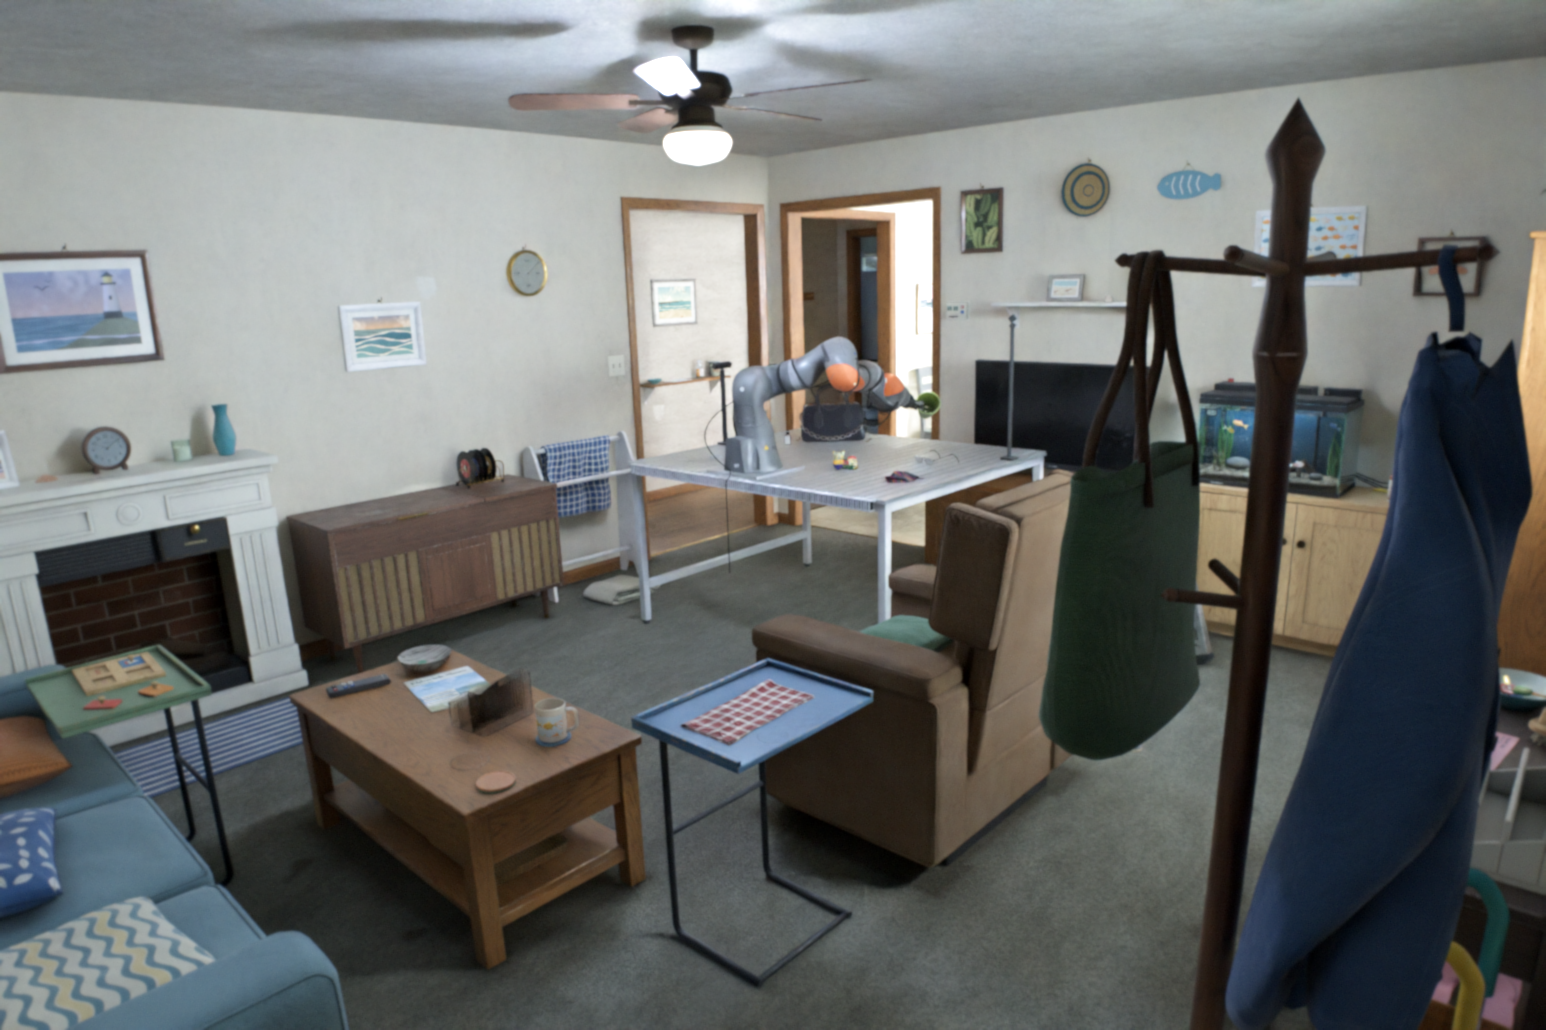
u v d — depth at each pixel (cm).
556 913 256.1
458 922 252.9
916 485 386.2
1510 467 81.7
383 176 438.2
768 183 622.0
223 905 193.5
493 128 471.9
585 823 277.9
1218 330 452.2
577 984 228.8
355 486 450.8
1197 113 437.9
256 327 407.5
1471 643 81.3
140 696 249.7
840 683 243.9
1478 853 127.8
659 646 448.9
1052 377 495.6
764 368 416.4
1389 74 383.0
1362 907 90.5
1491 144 364.5
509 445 509.7
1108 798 304.3
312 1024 148.2
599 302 538.8
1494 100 360.6
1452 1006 168.1
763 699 238.3
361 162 429.7
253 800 317.5
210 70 323.0
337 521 410.0
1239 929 239.1
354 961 237.8
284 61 318.0
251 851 287.3
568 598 523.4
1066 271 497.9
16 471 350.3
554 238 511.0
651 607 504.5
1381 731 86.2
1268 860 98.3
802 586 531.8
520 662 434.1
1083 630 97.2
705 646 447.2
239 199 394.4
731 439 414.8
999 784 283.5
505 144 481.4
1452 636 81.8
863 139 553.4
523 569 470.6
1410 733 84.4
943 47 337.8
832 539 627.5
